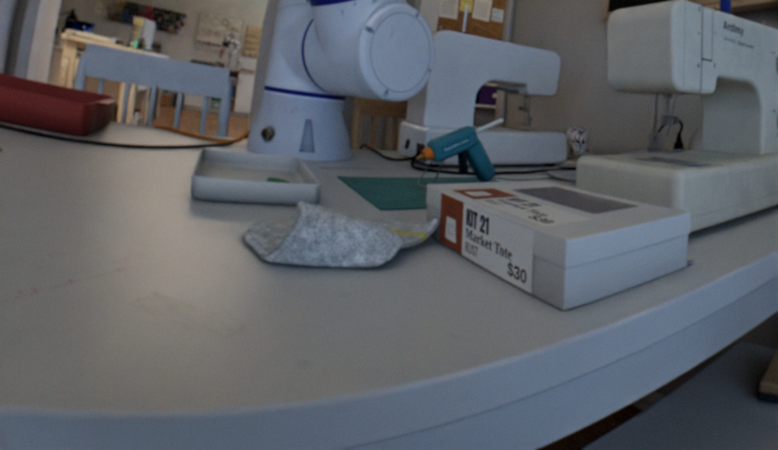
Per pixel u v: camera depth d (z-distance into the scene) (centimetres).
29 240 13.0
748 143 64.7
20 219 14.3
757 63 64.5
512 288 28.9
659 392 101.7
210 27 715.9
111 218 21.4
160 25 638.9
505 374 18.9
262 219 32.8
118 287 14.1
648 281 32.3
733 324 40.4
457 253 35.0
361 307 21.9
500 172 82.0
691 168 47.2
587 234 28.6
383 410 14.3
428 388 16.0
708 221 47.0
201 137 62.3
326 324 18.9
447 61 88.2
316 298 21.5
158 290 15.8
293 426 11.5
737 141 66.0
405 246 32.9
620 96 136.5
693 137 100.3
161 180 34.4
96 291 12.7
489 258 31.7
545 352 20.8
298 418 11.7
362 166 70.2
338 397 13.3
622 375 29.1
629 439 42.1
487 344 20.5
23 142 26.9
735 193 51.5
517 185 45.3
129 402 7.7
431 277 28.8
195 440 8.6
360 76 61.1
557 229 29.4
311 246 25.4
